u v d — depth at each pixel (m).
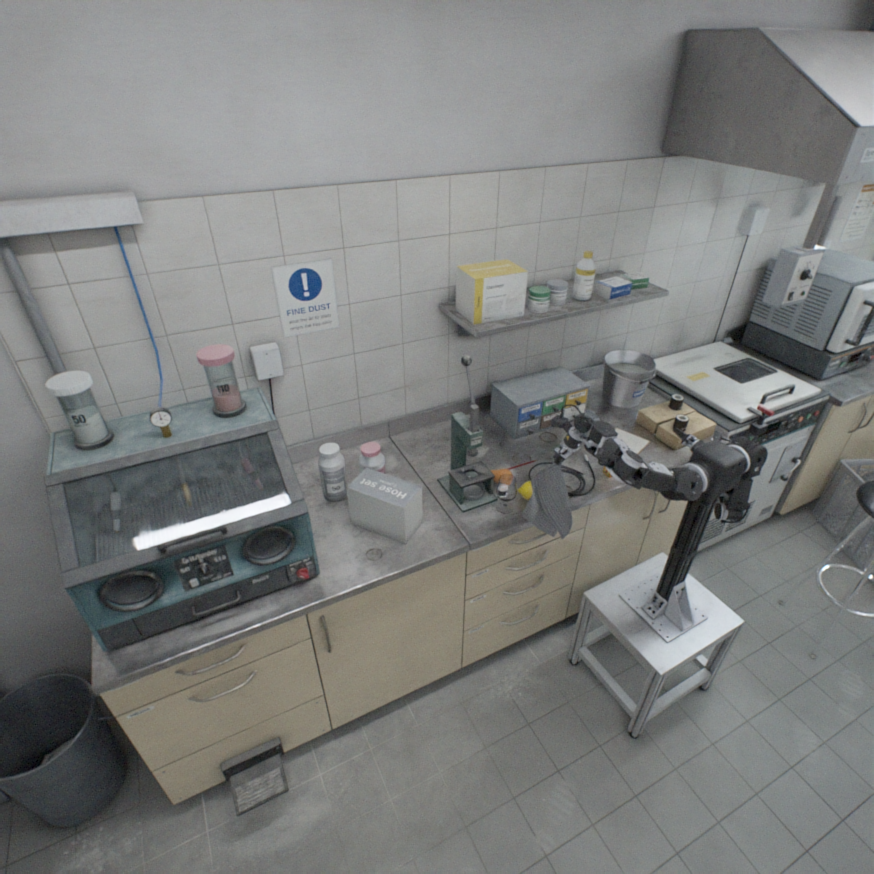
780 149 1.841
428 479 2.130
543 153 2.021
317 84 1.579
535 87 1.878
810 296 2.710
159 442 1.574
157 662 1.488
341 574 1.742
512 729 2.210
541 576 2.222
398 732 2.196
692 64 2.037
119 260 1.573
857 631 2.600
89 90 1.363
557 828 1.930
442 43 1.673
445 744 2.160
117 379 1.740
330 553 1.814
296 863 1.841
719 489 1.692
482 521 1.944
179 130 1.487
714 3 2.023
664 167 2.302
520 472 2.171
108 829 1.916
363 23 1.553
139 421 1.660
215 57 1.442
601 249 2.377
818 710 2.285
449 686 2.357
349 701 2.052
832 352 2.734
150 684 1.540
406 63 1.656
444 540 1.867
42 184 1.415
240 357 1.886
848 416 2.809
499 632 2.304
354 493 1.826
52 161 1.401
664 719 2.249
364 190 1.785
